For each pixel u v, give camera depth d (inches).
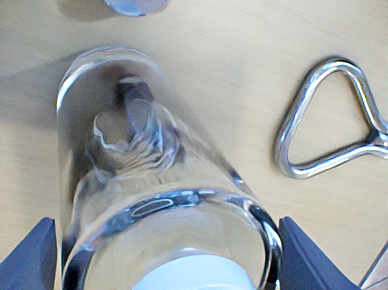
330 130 10.41
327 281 3.50
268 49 9.08
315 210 11.40
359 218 11.96
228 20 8.59
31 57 7.93
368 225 12.18
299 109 9.56
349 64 9.39
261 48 9.03
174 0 8.15
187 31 8.47
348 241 12.25
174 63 8.68
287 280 4.25
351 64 9.41
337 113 10.25
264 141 10.05
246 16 8.65
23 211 9.22
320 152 10.62
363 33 9.51
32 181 8.98
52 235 4.34
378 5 9.31
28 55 7.90
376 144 10.63
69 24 7.86
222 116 9.48
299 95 9.53
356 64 9.51
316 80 9.34
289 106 9.82
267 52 9.11
